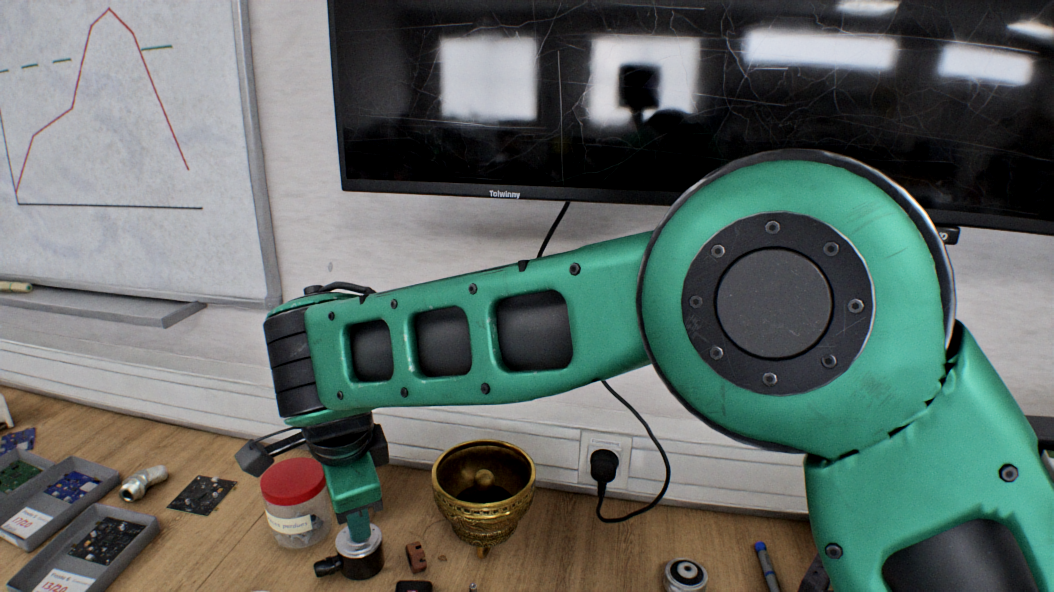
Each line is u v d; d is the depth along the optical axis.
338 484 0.515
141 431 0.935
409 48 0.558
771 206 0.176
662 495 0.677
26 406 0.991
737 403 0.185
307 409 0.364
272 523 0.682
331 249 0.762
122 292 0.858
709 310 0.187
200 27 0.677
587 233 0.674
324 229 0.753
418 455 0.792
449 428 0.763
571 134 0.553
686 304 0.192
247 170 0.734
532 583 0.655
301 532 0.682
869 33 0.461
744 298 0.180
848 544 0.170
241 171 0.737
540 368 0.271
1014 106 0.448
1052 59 0.423
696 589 0.609
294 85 0.690
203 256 0.801
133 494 0.747
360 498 0.518
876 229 0.159
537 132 0.560
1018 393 0.618
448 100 0.568
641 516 0.764
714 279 0.186
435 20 0.543
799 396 0.173
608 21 0.509
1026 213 0.477
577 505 0.786
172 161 0.756
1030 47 0.426
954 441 0.152
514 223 0.691
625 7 0.501
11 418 0.947
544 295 0.266
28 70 0.760
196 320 0.863
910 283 0.155
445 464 0.678
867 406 0.163
